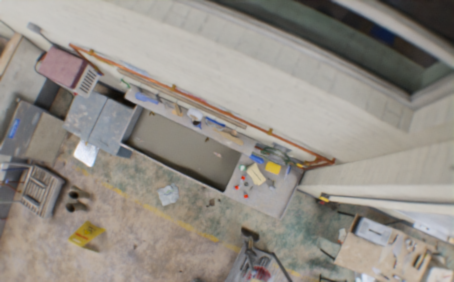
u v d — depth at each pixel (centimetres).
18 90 357.9
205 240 425.3
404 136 124.9
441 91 97.4
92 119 387.1
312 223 427.8
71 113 388.1
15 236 423.0
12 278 413.8
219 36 126.5
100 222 427.6
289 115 178.0
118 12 136.2
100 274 418.0
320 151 228.0
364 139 155.3
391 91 118.6
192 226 427.6
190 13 127.9
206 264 421.1
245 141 302.3
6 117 353.8
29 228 425.0
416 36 79.5
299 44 120.8
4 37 436.5
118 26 156.2
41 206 403.3
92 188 433.5
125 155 416.5
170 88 230.8
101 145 383.1
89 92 320.7
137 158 438.8
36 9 186.9
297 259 421.7
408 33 80.4
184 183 434.8
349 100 123.3
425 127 108.1
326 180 252.9
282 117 188.6
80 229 398.3
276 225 427.7
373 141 151.3
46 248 421.6
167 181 435.0
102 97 390.5
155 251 423.1
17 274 415.0
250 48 125.9
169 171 436.7
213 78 175.4
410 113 122.8
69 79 279.7
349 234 352.7
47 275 416.1
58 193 421.5
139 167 437.3
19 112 340.1
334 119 149.0
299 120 178.3
